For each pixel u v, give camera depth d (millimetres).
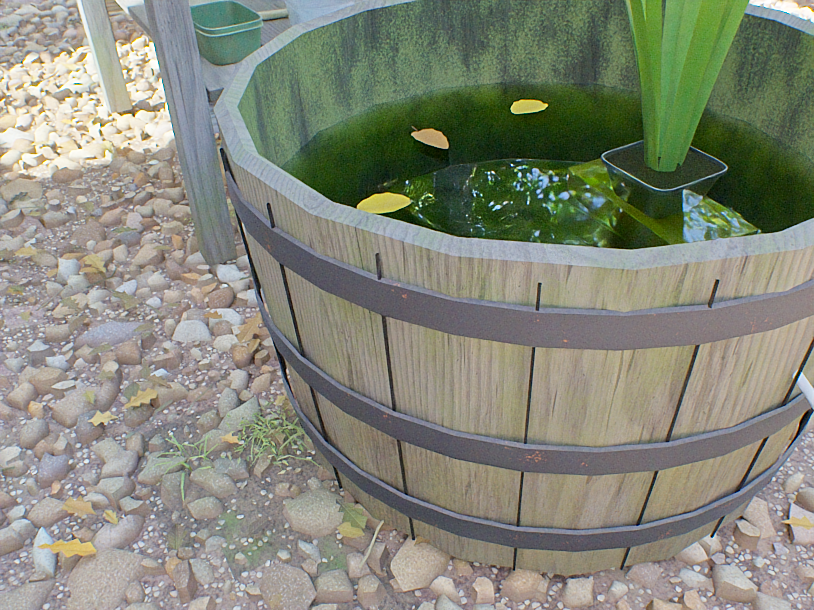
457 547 750
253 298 1140
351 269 565
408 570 759
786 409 632
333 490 859
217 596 764
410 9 983
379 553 775
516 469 628
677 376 565
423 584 758
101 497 852
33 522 835
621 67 1025
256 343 1028
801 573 758
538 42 1039
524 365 562
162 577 783
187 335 1087
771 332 552
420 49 1016
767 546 789
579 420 588
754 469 719
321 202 559
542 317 520
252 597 754
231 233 1183
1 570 792
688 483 665
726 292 517
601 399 569
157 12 967
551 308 518
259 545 807
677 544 742
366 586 743
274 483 868
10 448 918
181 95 1036
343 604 750
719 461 654
